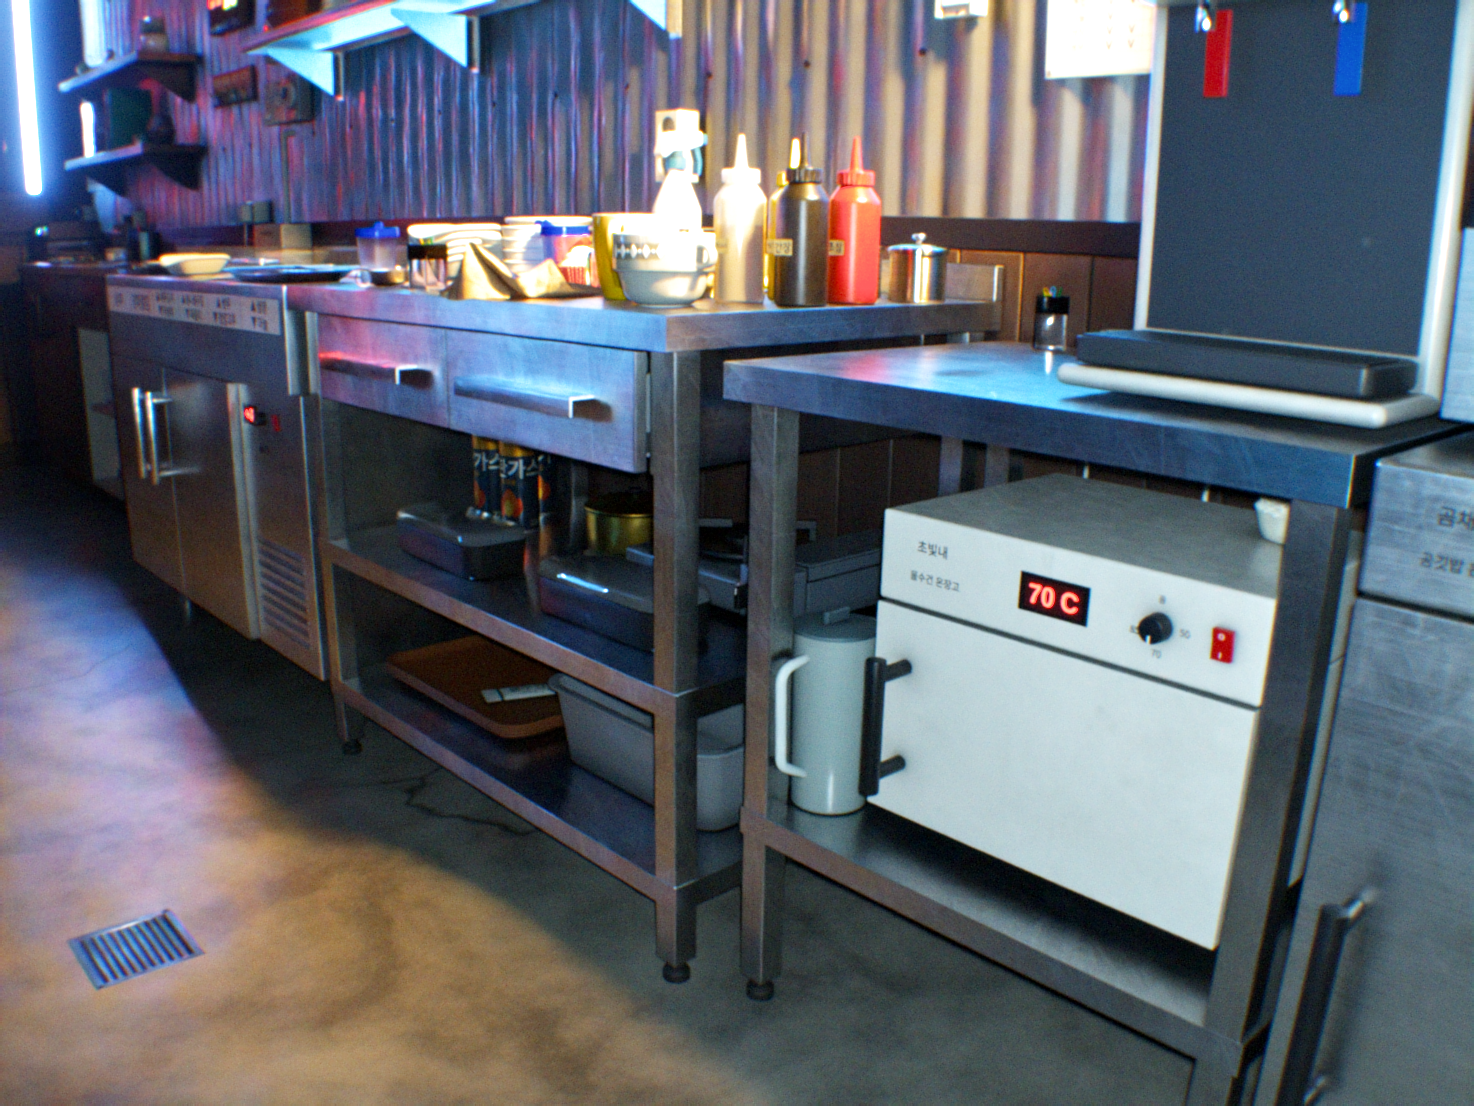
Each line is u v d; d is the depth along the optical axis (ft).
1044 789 3.996
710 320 4.343
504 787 5.834
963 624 4.144
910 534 4.246
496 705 6.635
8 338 15.464
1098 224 5.055
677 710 4.717
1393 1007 2.878
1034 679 3.949
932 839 4.556
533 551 6.708
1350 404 2.947
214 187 12.287
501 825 6.463
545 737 6.388
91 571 10.987
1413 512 2.670
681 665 4.696
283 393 6.777
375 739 7.500
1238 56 3.362
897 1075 4.538
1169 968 3.715
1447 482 2.601
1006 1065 4.589
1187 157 3.547
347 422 7.001
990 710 4.107
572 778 5.920
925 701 4.317
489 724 6.314
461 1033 4.735
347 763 7.151
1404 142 3.074
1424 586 2.680
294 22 8.535
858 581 5.605
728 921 5.600
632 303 4.824
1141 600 3.619
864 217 4.830
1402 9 3.001
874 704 4.239
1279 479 2.898
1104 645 3.744
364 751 7.323
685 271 4.514
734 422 4.782
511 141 8.160
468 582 6.116
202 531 8.270
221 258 8.010
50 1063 4.381
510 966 5.203
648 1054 4.648
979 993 5.055
